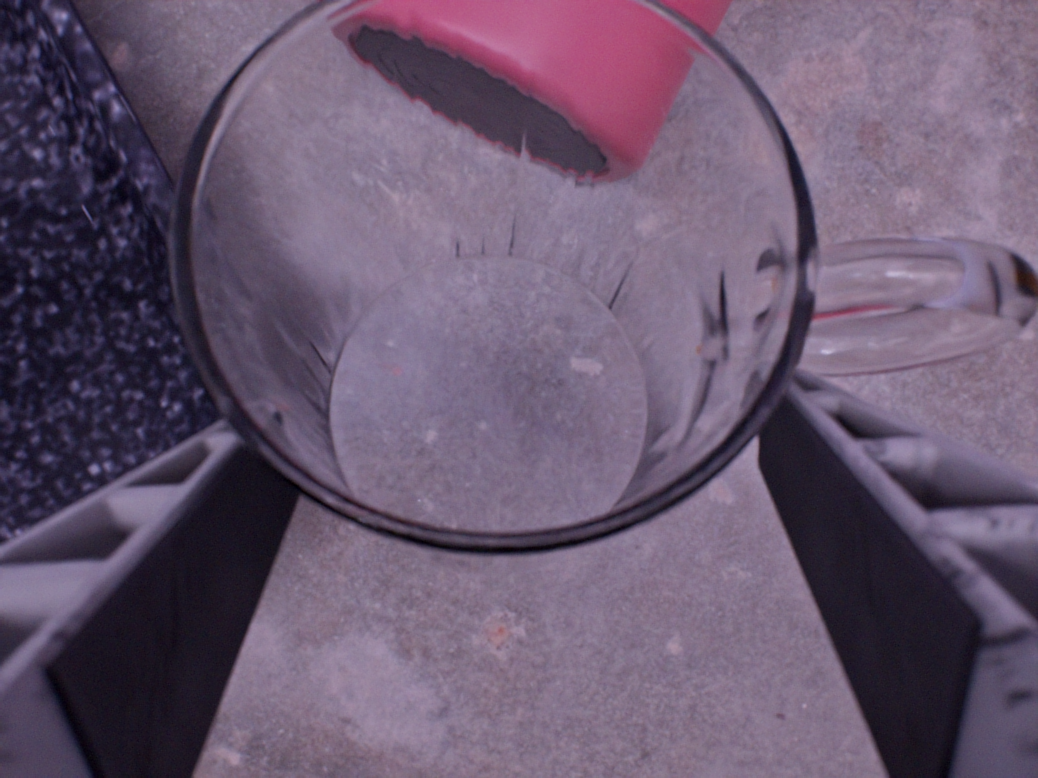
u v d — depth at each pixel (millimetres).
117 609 61
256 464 91
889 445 74
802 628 224
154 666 66
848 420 85
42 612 65
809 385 92
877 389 217
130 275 217
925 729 57
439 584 226
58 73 206
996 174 212
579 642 226
